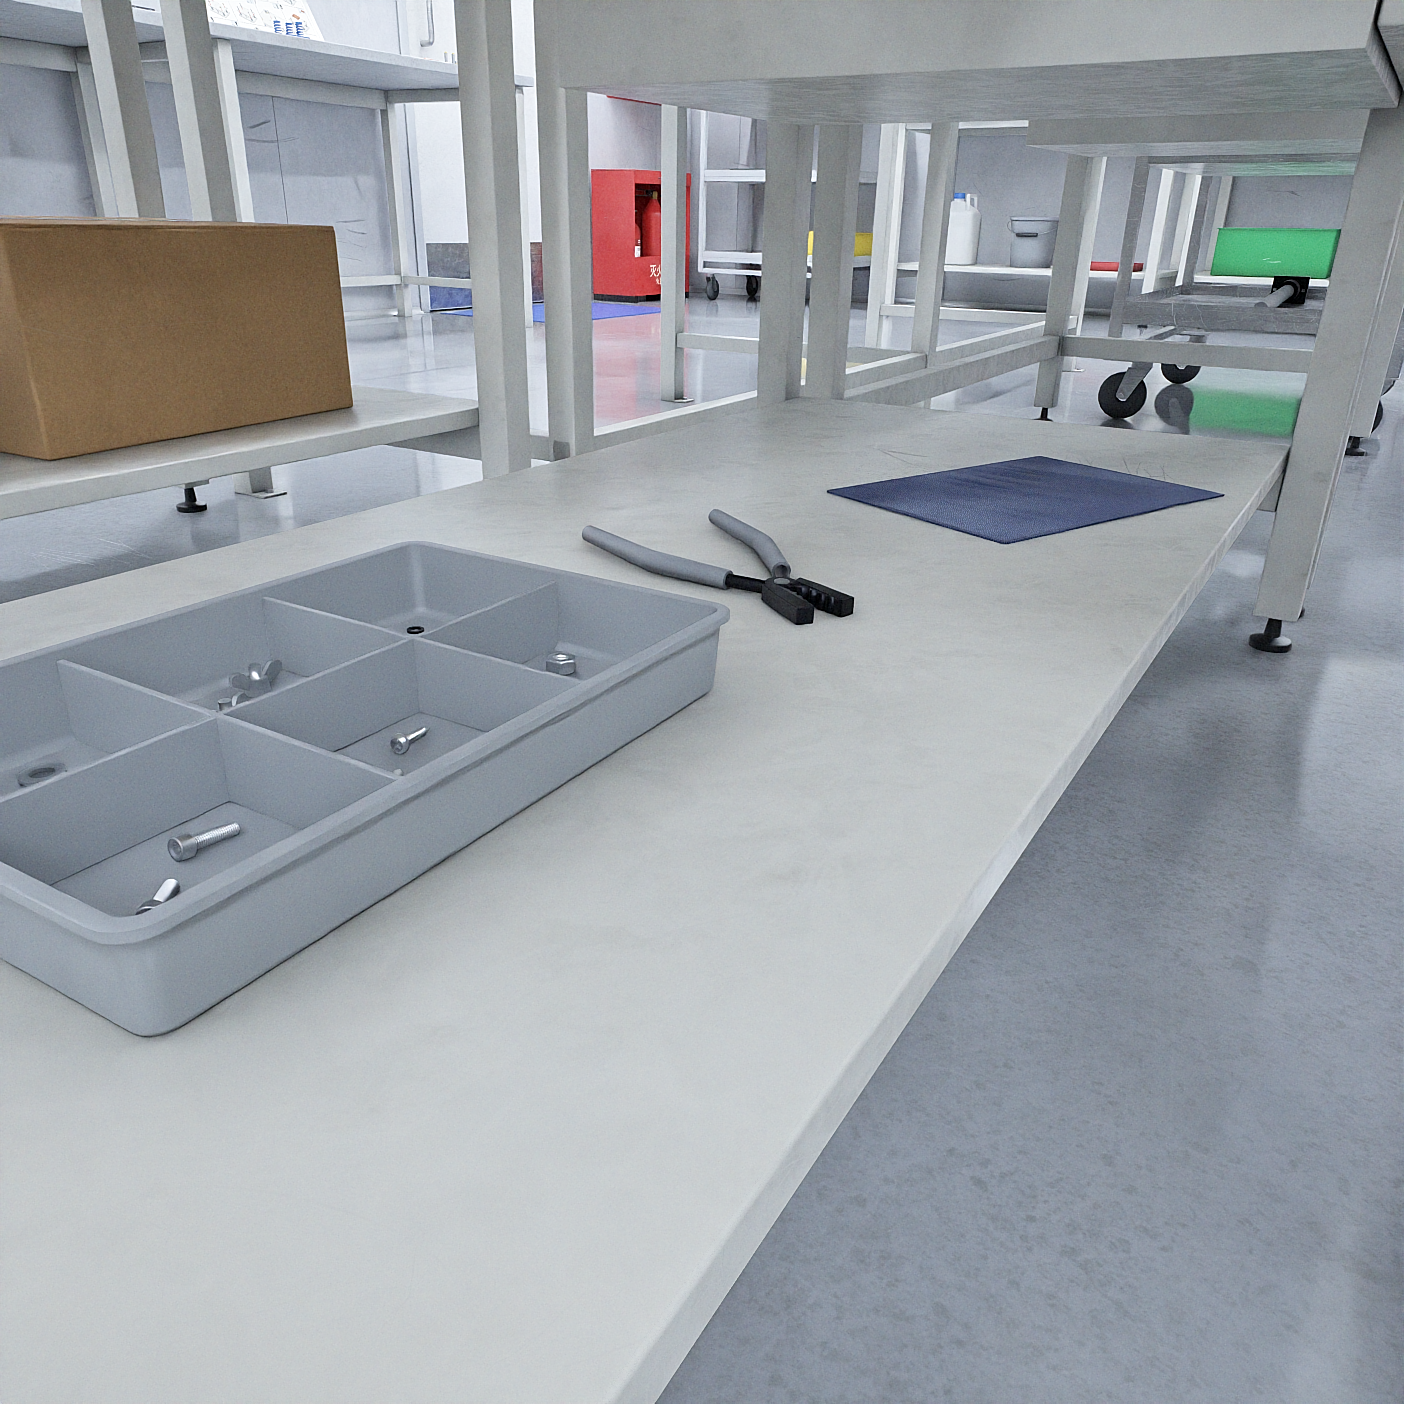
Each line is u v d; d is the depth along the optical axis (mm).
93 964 291
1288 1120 554
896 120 1133
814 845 394
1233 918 711
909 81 800
